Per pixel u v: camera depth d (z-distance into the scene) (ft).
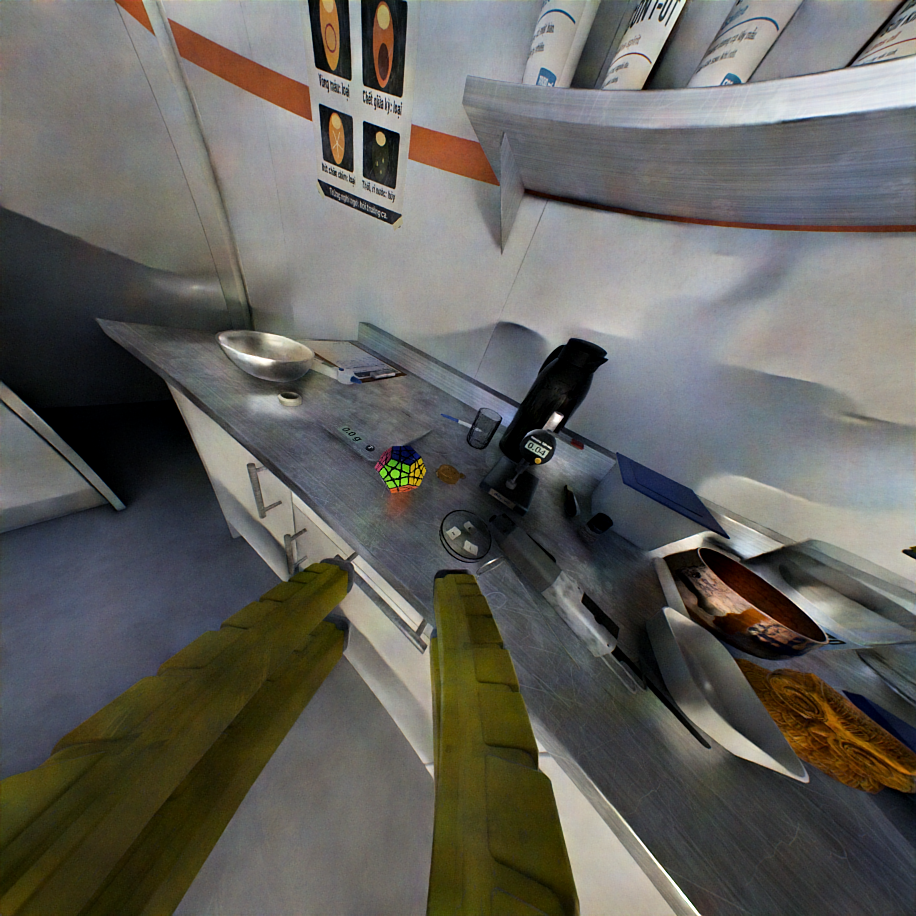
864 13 1.346
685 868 0.705
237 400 1.489
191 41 3.177
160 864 0.206
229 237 4.169
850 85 1.008
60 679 2.374
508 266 2.212
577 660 0.944
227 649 0.237
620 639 1.074
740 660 1.078
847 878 0.834
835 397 1.639
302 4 2.430
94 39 3.095
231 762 0.243
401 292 2.888
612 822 0.737
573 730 0.789
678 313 1.787
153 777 0.178
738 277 1.627
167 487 3.747
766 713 0.928
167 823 0.217
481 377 2.750
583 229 1.882
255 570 3.225
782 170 1.223
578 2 1.356
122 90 3.241
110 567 2.931
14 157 3.048
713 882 0.712
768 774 0.926
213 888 1.963
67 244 3.363
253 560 3.306
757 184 1.307
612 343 2.025
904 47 1.097
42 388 3.756
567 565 1.301
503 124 1.474
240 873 2.002
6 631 2.521
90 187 3.308
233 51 2.945
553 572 1.078
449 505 1.363
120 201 3.447
